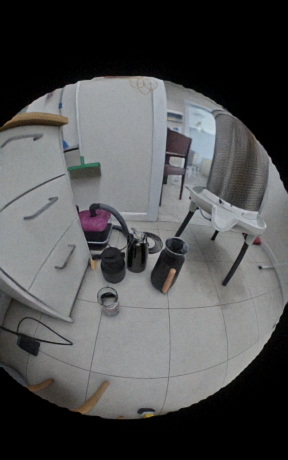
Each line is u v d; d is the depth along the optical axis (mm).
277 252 503
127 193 914
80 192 941
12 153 121
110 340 404
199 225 1019
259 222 368
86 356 345
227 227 328
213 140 3314
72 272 467
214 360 264
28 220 226
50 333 400
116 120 506
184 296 535
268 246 661
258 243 765
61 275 386
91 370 300
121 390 234
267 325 224
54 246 343
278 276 438
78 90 249
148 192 885
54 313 328
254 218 320
